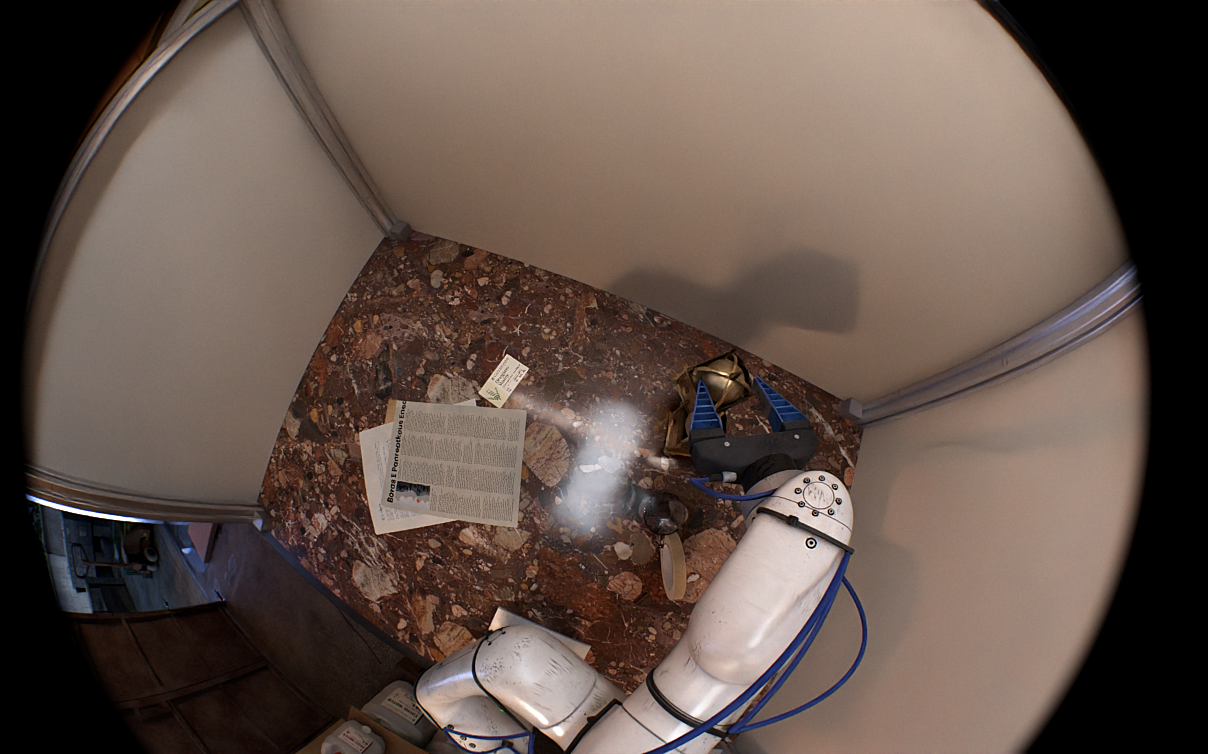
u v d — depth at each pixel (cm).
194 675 53.5
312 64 27.9
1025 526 15.7
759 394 43.2
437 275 74.3
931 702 15.9
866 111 17.6
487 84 32.2
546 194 50.6
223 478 49.2
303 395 67.7
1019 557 14.8
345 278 71.5
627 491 62.6
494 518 61.1
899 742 15.6
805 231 35.5
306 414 66.6
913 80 11.4
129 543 90.2
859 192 26.1
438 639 55.2
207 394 41.9
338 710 111.2
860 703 27.9
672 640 55.3
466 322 71.1
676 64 23.4
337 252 65.3
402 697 94.2
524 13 21.4
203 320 36.9
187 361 35.3
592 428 65.5
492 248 73.6
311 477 63.0
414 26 23.4
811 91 19.4
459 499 61.9
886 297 36.1
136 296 20.1
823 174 27.0
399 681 105.2
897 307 36.1
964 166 14.1
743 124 26.8
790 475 28.2
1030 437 18.8
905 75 11.5
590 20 21.1
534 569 59.2
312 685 114.3
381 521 60.9
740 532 60.2
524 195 52.6
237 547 133.4
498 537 60.7
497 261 74.8
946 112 11.3
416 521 61.0
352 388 68.0
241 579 128.2
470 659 24.5
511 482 62.7
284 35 19.2
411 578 58.4
